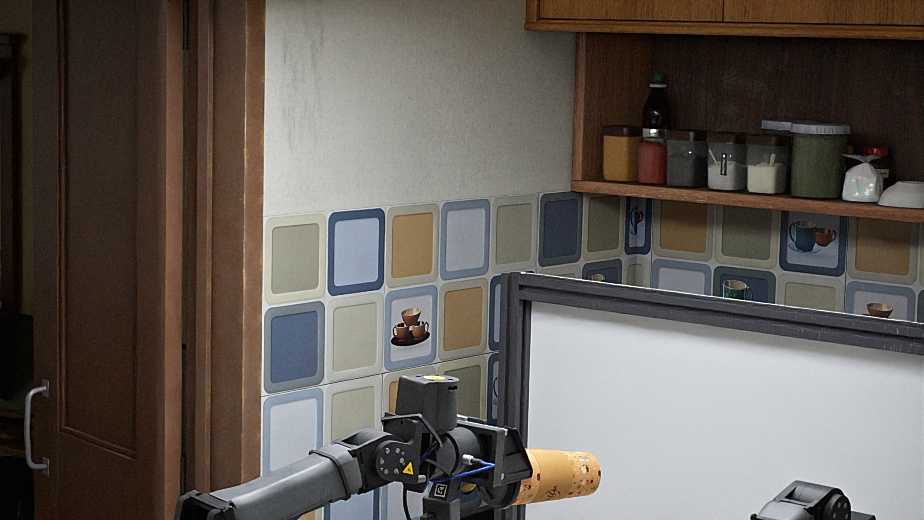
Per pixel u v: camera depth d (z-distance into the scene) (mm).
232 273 3048
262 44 3013
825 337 2762
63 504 3421
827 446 2820
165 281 3098
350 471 2128
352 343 3259
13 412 5192
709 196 3518
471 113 3465
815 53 3630
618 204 3866
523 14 3559
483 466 2293
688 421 2978
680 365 2979
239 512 2045
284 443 3150
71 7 3304
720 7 3294
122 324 3236
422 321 3404
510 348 3149
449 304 3461
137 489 3211
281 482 2086
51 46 3347
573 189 3721
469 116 3461
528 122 3605
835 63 3604
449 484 2258
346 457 2126
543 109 3639
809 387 2832
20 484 5097
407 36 3303
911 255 3533
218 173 3050
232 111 3017
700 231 3832
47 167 3386
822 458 2827
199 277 3082
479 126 3488
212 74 3036
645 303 2975
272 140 3064
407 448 2163
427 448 2197
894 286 3561
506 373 3166
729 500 2940
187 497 2073
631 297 2981
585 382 3103
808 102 3648
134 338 3208
